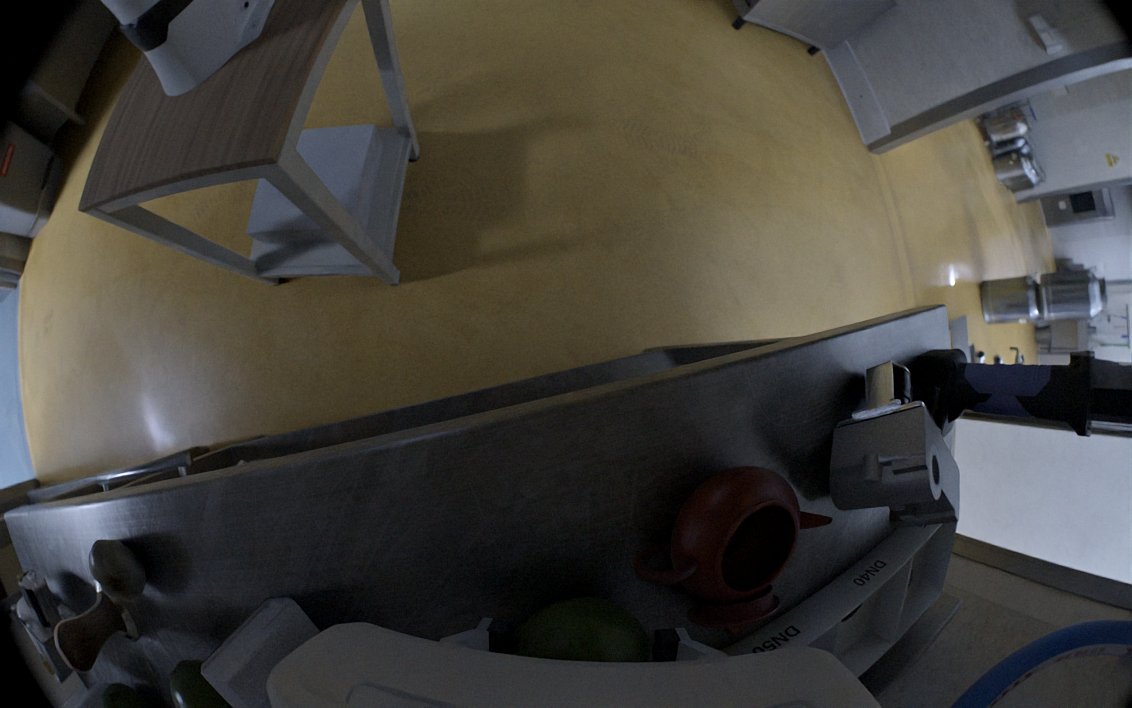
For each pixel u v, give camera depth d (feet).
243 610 0.441
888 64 3.400
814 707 0.242
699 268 3.619
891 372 0.706
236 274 2.421
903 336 0.872
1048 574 0.733
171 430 2.205
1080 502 1.621
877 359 0.831
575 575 0.622
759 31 3.922
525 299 3.177
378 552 0.529
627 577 0.649
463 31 2.861
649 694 0.310
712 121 3.656
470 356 3.069
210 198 2.245
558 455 0.608
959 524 3.587
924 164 5.214
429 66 2.806
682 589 0.684
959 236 5.642
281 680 0.190
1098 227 8.545
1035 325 8.908
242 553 0.451
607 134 3.326
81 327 1.613
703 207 3.624
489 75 2.980
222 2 0.409
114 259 1.798
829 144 4.231
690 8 3.589
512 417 0.591
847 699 0.237
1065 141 4.690
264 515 0.469
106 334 1.819
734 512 0.549
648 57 3.429
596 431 0.624
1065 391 0.421
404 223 2.869
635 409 0.641
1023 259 8.311
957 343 5.192
